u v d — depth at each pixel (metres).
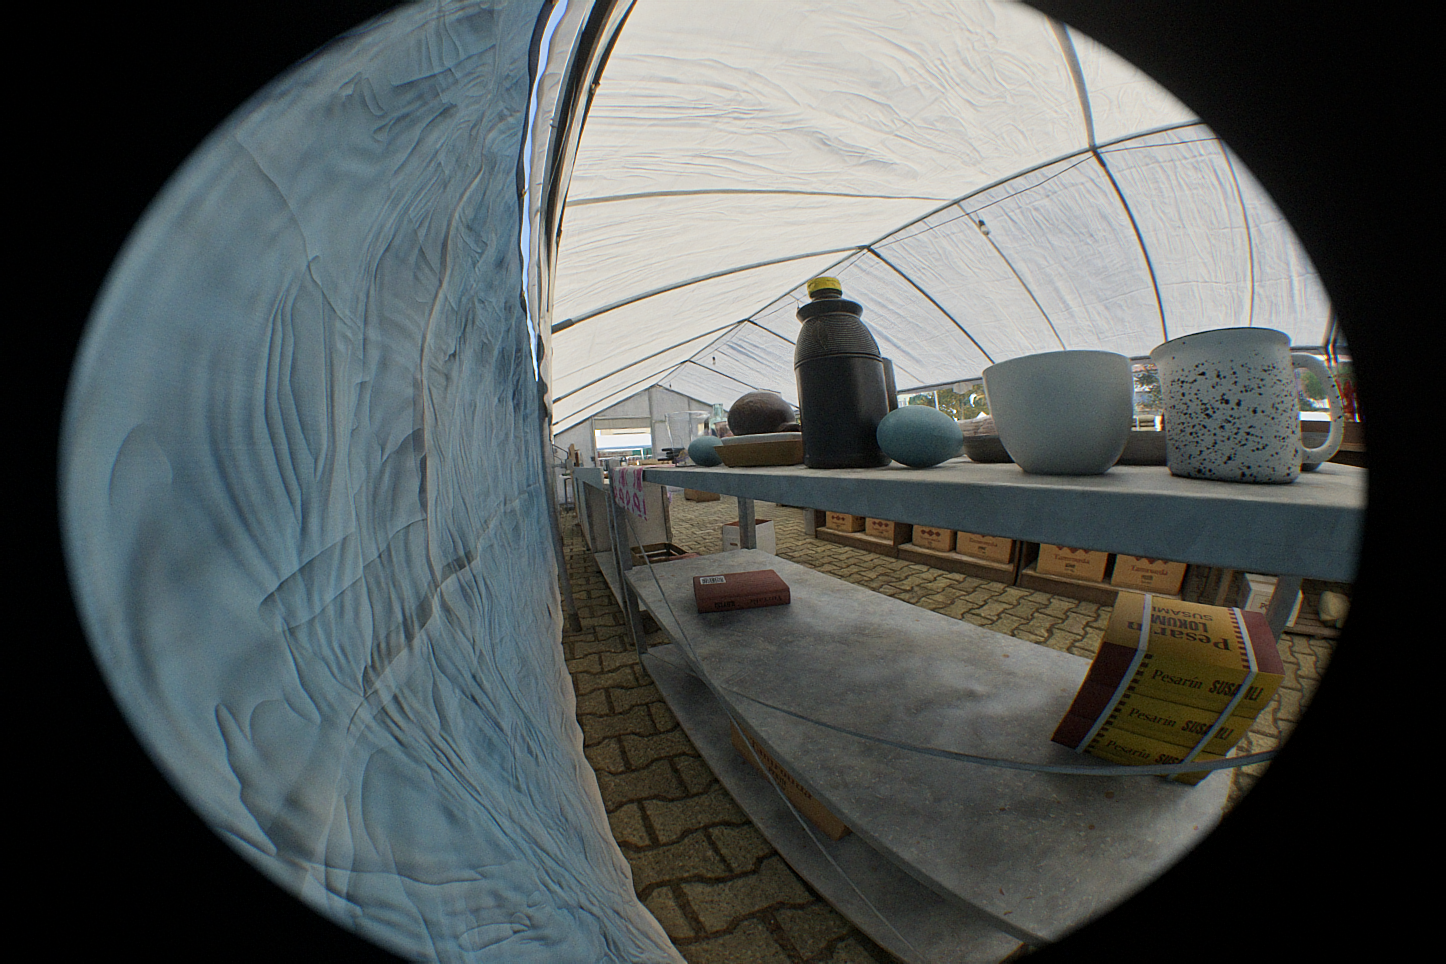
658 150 0.476
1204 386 0.055
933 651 0.493
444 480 0.278
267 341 0.053
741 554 1.252
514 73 0.123
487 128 0.178
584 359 2.284
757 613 0.751
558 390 2.929
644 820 0.473
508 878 0.059
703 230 1.043
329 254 0.074
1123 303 1.363
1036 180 0.896
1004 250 1.602
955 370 3.636
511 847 0.091
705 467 0.548
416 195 0.121
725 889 0.262
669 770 0.658
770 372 5.400
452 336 0.298
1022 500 0.117
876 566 2.222
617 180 0.556
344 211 0.067
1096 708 0.172
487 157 0.218
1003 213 1.296
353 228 0.083
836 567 2.288
